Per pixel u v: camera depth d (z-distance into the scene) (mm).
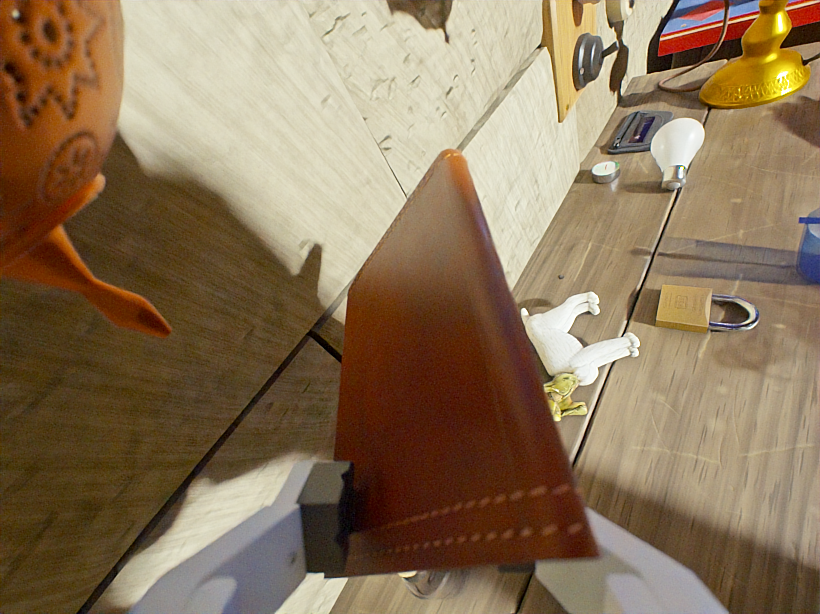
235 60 166
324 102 209
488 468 52
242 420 219
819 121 427
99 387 155
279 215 199
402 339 92
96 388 154
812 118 435
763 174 414
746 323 314
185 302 172
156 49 142
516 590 274
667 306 350
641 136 536
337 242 235
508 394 54
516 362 57
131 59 137
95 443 159
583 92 513
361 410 101
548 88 414
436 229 94
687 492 267
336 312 251
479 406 58
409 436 74
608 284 411
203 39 154
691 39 665
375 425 90
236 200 180
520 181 414
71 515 160
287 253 209
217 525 219
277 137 189
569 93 445
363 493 84
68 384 146
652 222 439
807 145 413
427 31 253
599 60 428
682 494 268
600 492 290
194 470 210
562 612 255
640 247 424
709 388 303
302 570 71
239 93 170
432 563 56
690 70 592
